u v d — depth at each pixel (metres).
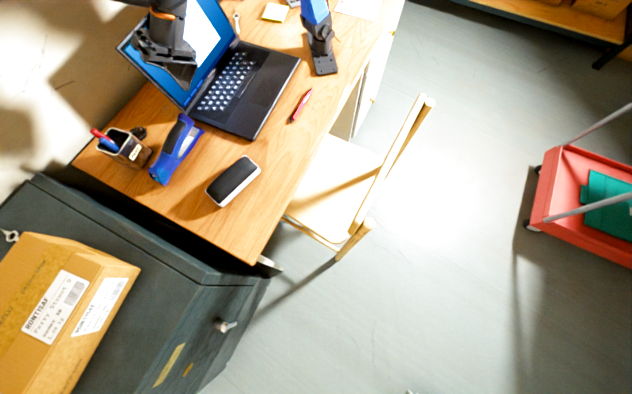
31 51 0.582
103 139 0.606
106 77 0.746
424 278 1.303
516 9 1.711
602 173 1.262
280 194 0.696
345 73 0.844
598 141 1.570
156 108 0.804
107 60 0.730
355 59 0.865
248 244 0.649
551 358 1.172
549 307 1.247
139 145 0.693
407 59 1.830
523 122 1.627
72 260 0.476
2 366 0.417
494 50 1.848
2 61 0.549
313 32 0.754
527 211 1.420
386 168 0.599
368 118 1.655
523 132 1.601
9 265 0.474
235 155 0.741
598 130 1.598
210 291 0.625
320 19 0.718
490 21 1.954
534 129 1.607
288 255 1.354
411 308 1.254
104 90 0.756
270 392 1.142
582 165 1.298
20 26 0.551
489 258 1.333
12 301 0.451
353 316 1.246
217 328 0.744
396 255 1.345
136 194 0.702
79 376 0.501
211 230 0.663
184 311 0.542
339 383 1.150
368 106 1.518
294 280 1.309
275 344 1.208
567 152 1.325
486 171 1.510
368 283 1.298
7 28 0.536
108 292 0.503
